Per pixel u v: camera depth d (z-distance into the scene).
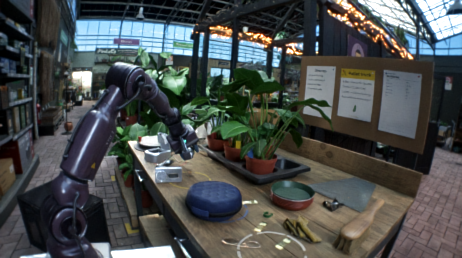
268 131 1.090
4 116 1.735
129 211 1.793
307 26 1.558
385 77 0.958
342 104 1.192
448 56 8.633
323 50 1.665
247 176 0.958
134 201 1.969
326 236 0.615
